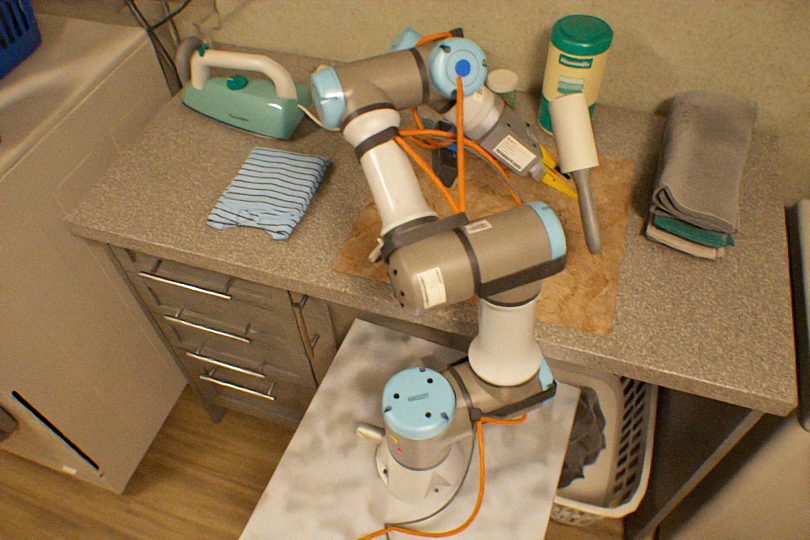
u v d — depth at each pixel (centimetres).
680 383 85.9
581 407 157.4
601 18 111.2
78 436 141.9
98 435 148.9
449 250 59.4
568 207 105.0
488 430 93.1
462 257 59.3
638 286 94.3
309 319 114.3
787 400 81.6
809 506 107.3
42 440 140.7
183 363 152.2
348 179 111.4
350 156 115.3
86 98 121.5
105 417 150.1
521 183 109.0
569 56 103.1
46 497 167.9
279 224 103.3
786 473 101.4
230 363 143.0
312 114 123.8
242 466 172.2
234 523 162.4
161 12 146.2
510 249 60.3
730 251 98.1
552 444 91.4
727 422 101.6
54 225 121.1
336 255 100.2
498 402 76.1
